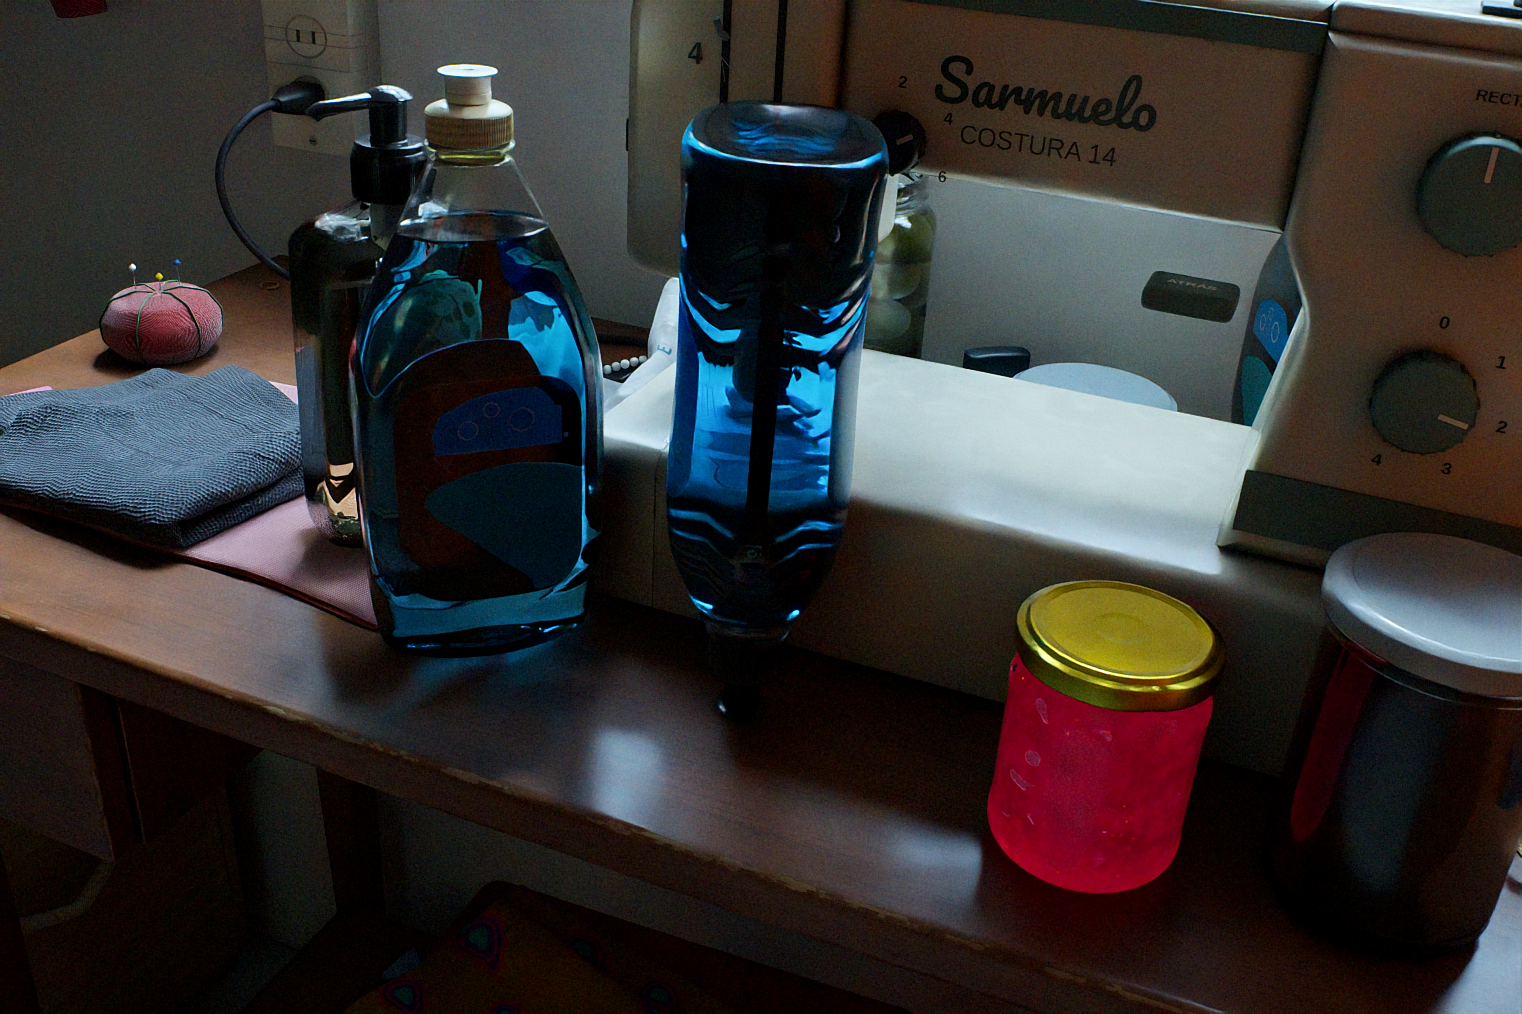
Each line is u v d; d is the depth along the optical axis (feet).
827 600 1.942
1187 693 1.465
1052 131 1.685
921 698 1.929
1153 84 1.619
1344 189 1.561
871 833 1.680
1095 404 2.199
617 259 3.149
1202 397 2.771
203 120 3.434
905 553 1.865
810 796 1.734
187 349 2.768
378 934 3.987
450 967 2.686
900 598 1.896
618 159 3.047
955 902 1.584
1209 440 2.104
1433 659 1.353
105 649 1.922
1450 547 1.543
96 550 2.145
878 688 1.944
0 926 2.791
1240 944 1.547
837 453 1.598
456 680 1.904
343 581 2.089
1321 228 1.588
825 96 1.757
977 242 2.819
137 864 3.996
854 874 1.616
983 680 1.899
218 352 2.852
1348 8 1.510
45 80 3.578
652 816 1.684
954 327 2.911
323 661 1.925
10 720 2.185
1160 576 1.755
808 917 1.608
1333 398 1.659
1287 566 1.775
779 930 3.797
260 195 3.460
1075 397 2.219
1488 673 1.336
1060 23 1.631
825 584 1.933
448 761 1.753
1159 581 1.753
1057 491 1.925
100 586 2.057
